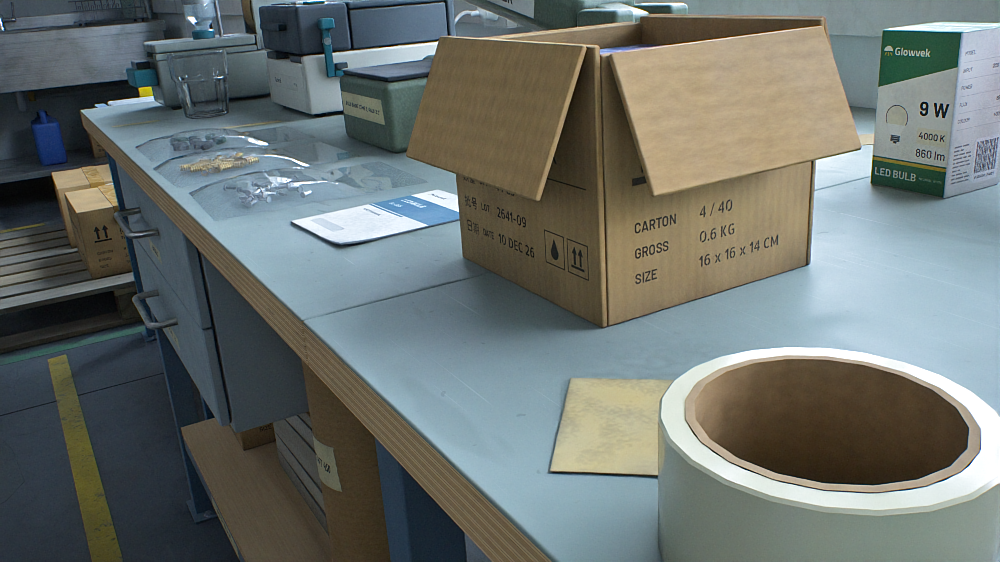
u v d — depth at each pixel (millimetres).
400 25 1230
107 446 2004
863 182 690
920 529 213
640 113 400
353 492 1038
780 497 219
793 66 449
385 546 1064
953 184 630
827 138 450
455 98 490
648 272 452
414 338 452
